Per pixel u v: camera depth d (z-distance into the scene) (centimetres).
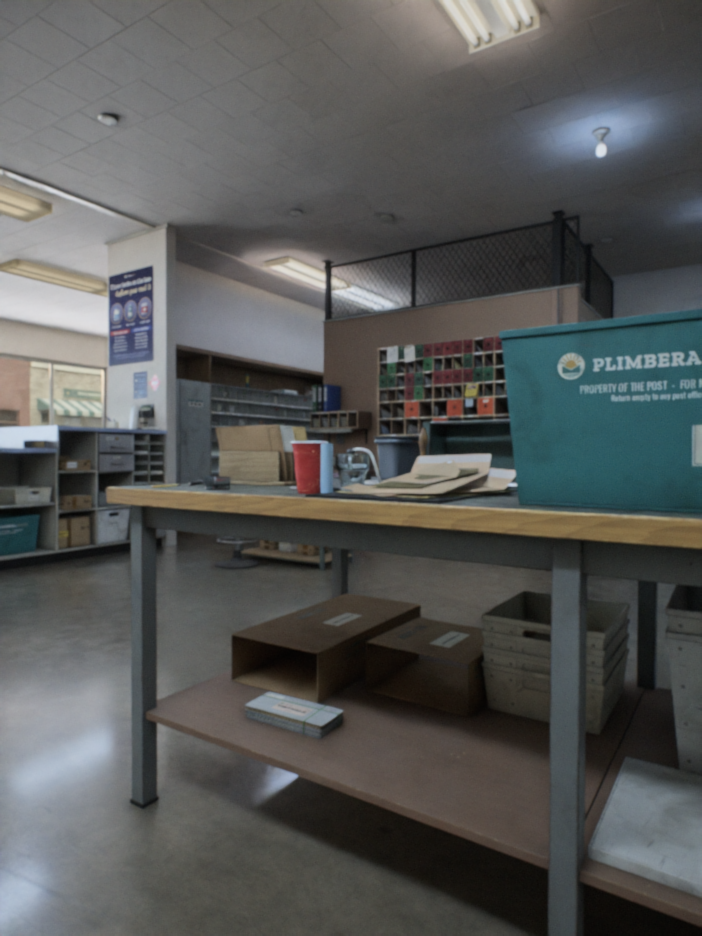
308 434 858.8
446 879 126.4
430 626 179.9
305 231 589.5
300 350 870.1
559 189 494.1
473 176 471.4
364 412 637.0
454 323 595.2
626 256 660.6
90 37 315.2
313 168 459.2
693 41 316.7
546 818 107.6
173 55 329.2
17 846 136.5
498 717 148.8
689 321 86.5
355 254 656.9
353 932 112.3
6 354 1000.3
